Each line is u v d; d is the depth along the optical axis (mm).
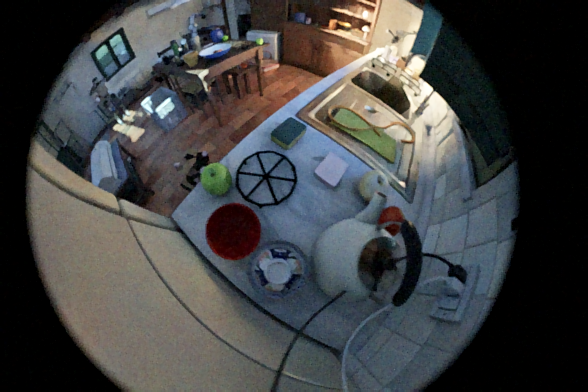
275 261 256
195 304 165
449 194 243
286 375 109
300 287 263
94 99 1240
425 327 100
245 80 1594
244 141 441
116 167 975
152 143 1607
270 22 1550
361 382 94
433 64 96
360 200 375
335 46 1328
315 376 117
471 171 165
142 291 105
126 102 1934
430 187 346
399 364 73
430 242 250
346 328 262
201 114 1714
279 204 377
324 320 277
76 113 915
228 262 332
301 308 292
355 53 1245
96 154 810
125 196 1209
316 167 409
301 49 1678
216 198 384
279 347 180
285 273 254
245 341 154
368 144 435
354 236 240
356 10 756
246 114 1670
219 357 95
